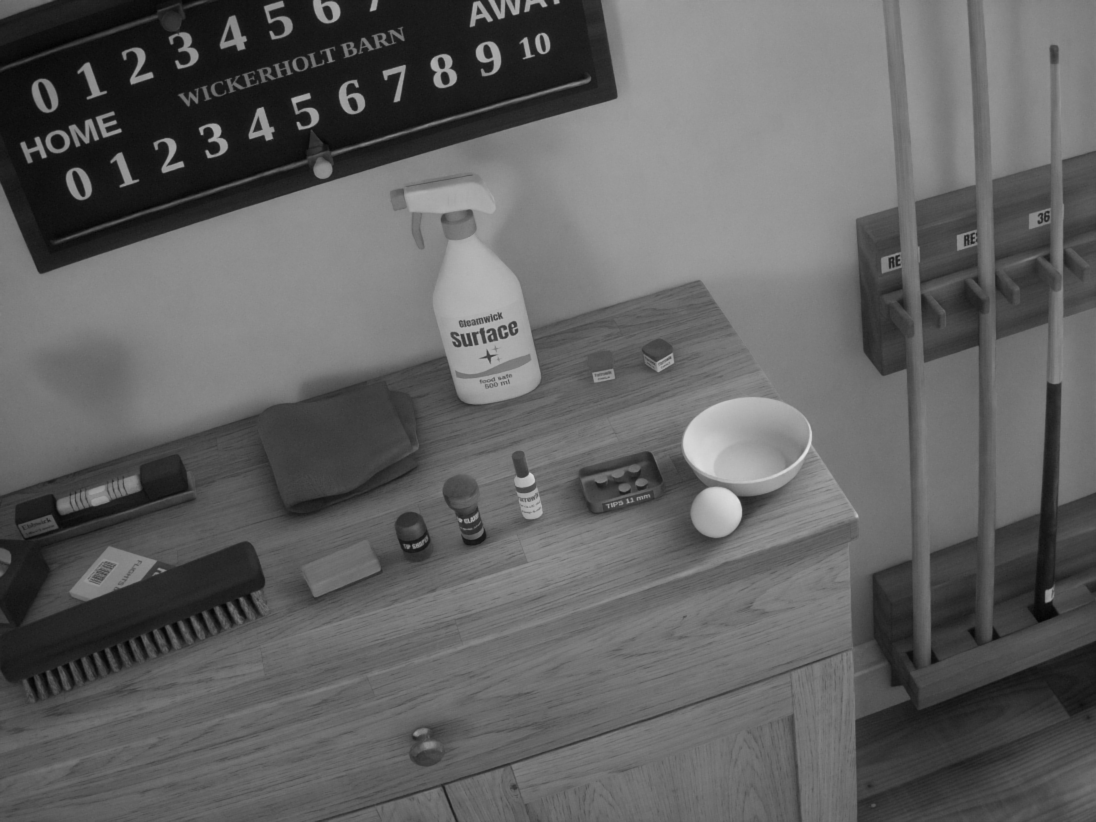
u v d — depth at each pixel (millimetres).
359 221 1494
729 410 1409
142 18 1267
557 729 1401
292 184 1426
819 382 1789
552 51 1413
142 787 1306
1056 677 2177
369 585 1357
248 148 1390
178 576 1326
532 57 1411
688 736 1462
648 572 1306
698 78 1495
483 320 1467
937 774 2086
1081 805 1985
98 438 1565
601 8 1399
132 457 1579
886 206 1655
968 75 1574
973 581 1999
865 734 2172
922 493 1801
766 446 1397
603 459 1436
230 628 1342
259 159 1400
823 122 1565
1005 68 1581
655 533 1343
